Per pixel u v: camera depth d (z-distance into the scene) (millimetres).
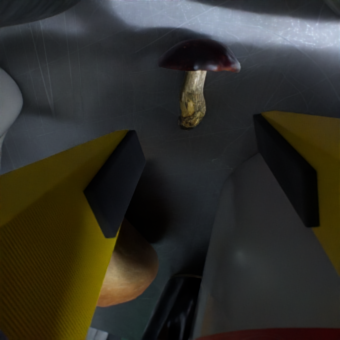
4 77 163
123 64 148
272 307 267
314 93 131
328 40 116
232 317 241
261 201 184
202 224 215
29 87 175
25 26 149
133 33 136
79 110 176
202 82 121
